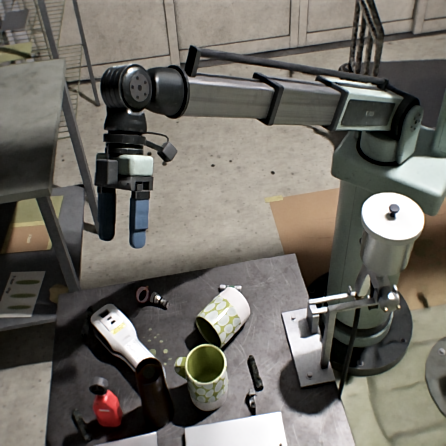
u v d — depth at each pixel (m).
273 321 1.223
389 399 2.006
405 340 2.110
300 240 2.582
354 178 1.616
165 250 2.581
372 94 1.324
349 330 2.067
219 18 3.635
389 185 1.552
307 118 1.176
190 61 0.905
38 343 2.252
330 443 1.025
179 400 1.101
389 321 2.119
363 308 1.972
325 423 1.053
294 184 2.863
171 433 1.054
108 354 1.184
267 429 1.031
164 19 3.528
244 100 1.008
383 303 0.978
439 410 1.966
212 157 3.057
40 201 1.635
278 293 1.276
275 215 2.708
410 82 2.947
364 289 1.118
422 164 1.554
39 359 2.199
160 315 1.249
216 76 0.982
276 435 1.022
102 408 1.019
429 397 2.004
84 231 2.697
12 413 2.042
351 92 1.246
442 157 1.570
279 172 2.937
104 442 1.048
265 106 1.062
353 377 2.075
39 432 1.985
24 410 2.048
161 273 2.483
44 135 1.769
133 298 1.287
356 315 1.196
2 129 1.805
